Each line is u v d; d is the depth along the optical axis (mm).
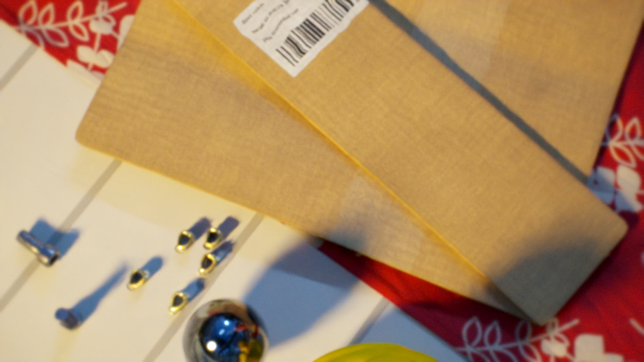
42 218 608
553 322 590
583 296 593
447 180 600
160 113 612
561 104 617
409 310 592
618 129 619
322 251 601
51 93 628
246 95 619
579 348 586
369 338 589
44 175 615
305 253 602
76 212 608
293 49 622
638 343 586
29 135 621
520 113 615
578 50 625
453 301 593
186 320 592
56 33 637
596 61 624
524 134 608
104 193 612
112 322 592
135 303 595
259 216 607
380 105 612
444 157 604
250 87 621
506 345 586
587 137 612
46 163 617
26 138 621
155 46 629
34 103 626
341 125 608
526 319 586
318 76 617
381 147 604
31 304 595
